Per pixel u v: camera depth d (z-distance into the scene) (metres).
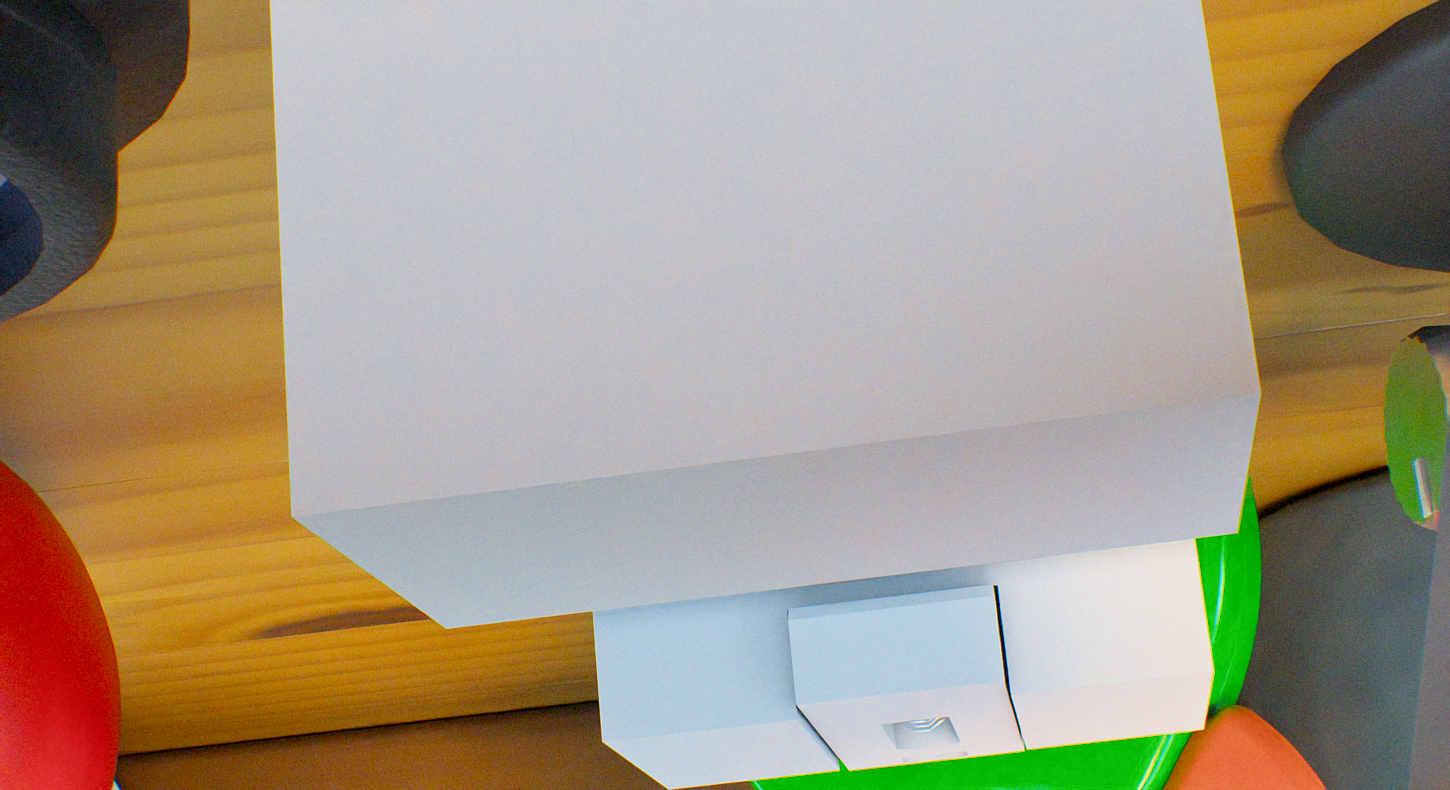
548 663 0.405
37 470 0.295
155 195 0.227
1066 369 0.091
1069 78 0.094
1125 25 0.095
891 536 0.106
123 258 0.240
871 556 0.109
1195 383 0.091
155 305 0.251
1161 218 0.092
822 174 0.095
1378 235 0.245
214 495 0.310
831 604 0.148
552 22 0.098
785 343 0.093
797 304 0.094
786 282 0.094
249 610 0.360
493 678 0.411
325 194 0.098
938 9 0.096
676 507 0.098
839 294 0.093
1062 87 0.094
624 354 0.094
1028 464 0.097
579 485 0.094
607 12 0.098
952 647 0.146
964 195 0.094
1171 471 0.100
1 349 0.259
